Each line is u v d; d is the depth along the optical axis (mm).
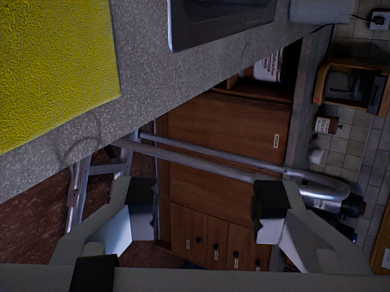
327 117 1984
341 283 81
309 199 2138
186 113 1974
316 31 1504
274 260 2013
